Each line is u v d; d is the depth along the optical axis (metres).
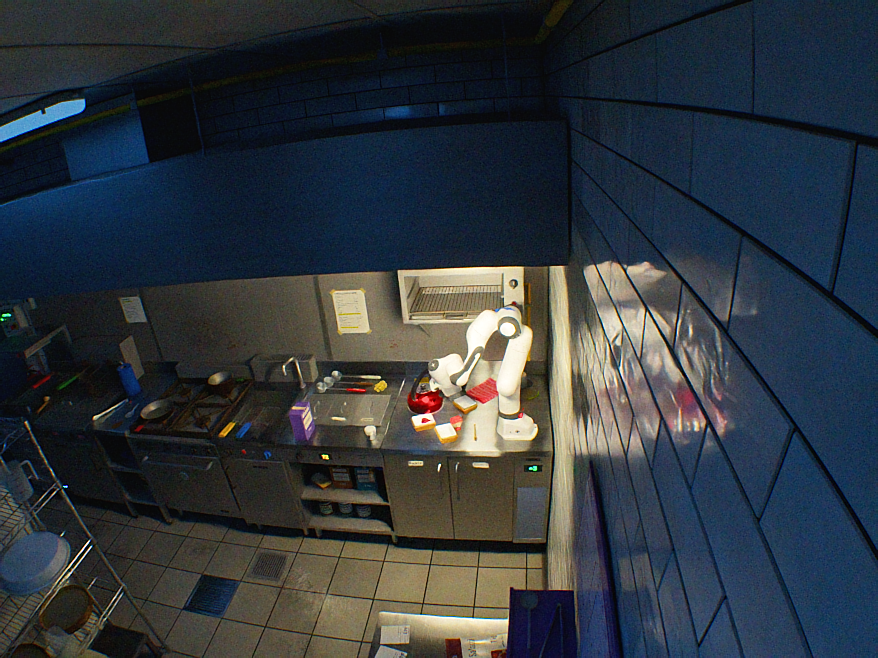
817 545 0.270
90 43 0.995
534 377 3.215
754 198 0.370
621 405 0.955
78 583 2.223
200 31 1.208
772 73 0.306
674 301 0.616
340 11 1.289
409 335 3.284
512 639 1.388
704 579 0.470
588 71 1.119
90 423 3.194
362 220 1.840
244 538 3.359
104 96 2.077
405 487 2.861
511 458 2.642
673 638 0.542
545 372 3.231
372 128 1.948
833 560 0.248
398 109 2.638
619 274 0.955
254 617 2.763
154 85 2.181
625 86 0.780
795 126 0.292
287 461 2.933
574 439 1.739
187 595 2.914
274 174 1.804
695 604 0.487
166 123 2.452
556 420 2.514
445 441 2.700
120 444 3.505
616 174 0.926
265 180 1.820
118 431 3.080
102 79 1.571
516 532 2.916
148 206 1.943
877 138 0.205
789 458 0.321
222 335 3.528
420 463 2.755
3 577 1.739
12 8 0.578
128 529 3.463
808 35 0.247
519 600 1.512
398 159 1.713
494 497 2.793
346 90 2.626
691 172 0.522
